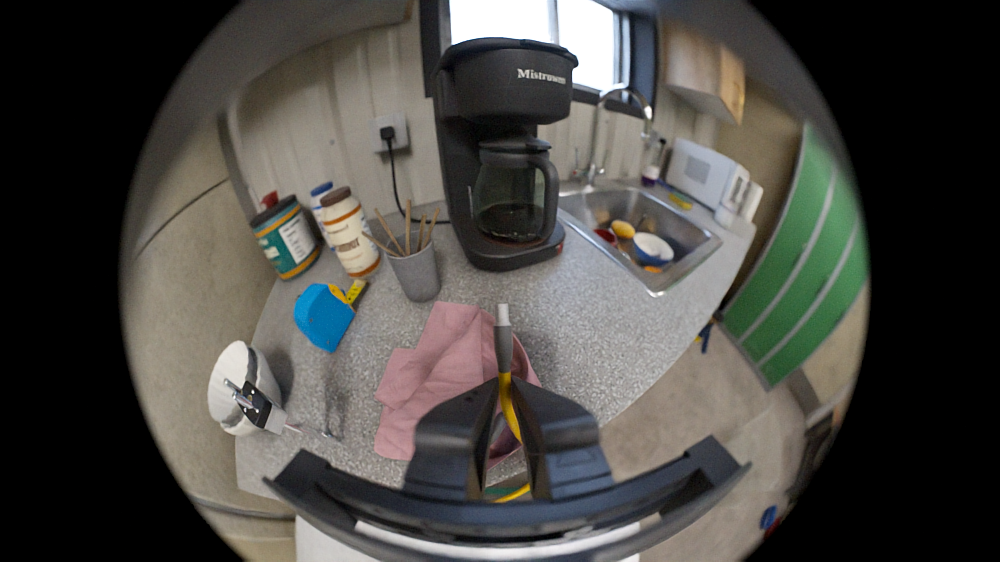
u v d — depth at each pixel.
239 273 0.258
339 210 0.255
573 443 0.052
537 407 0.073
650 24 0.285
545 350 0.238
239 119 0.156
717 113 0.482
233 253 0.240
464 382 0.189
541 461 0.054
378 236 0.449
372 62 0.270
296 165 0.339
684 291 0.289
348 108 0.322
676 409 0.793
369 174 0.453
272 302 0.297
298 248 0.333
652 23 0.273
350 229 0.280
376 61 0.272
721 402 0.707
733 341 0.967
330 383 0.198
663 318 0.254
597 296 0.295
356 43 0.214
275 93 0.187
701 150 0.546
